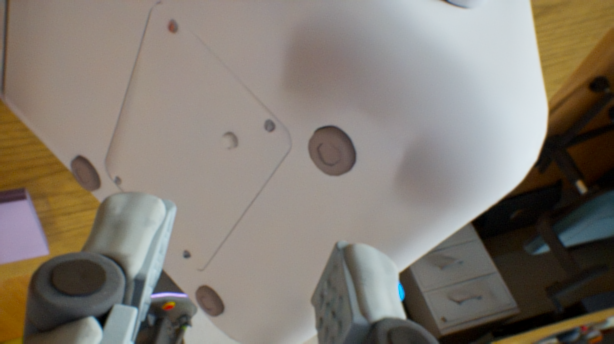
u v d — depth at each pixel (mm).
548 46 350
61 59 198
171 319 2174
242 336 217
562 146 2254
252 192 169
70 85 203
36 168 292
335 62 133
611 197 1920
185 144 178
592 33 354
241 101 154
